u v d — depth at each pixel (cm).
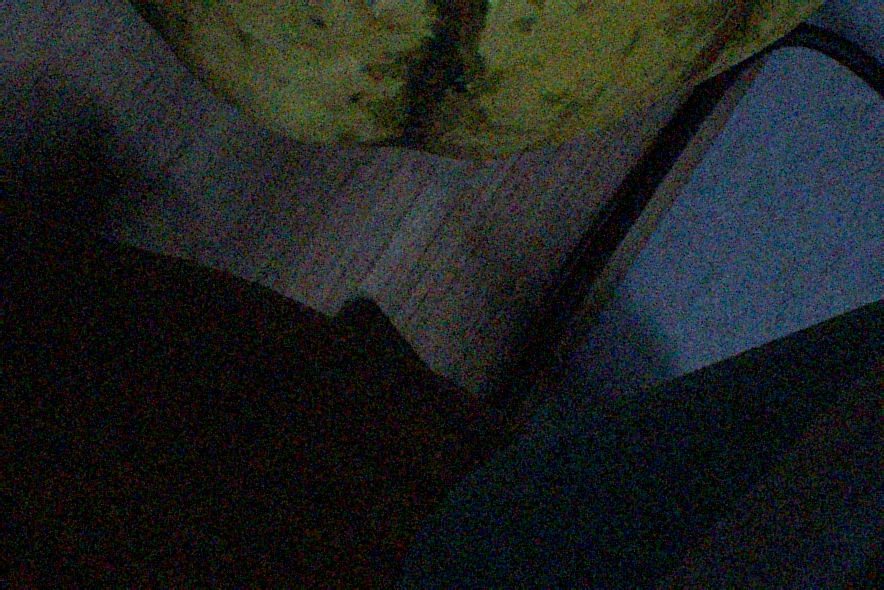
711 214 67.5
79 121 36.0
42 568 11.0
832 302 66.4
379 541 10.7
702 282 67.1
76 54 34.9
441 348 56.4
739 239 67.2
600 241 60.9
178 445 11.0
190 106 38.8
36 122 34.9
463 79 27.1
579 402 66.9
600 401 66.8
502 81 27.0
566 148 56.5
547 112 27.5
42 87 34.5
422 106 27.7
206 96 39.1
